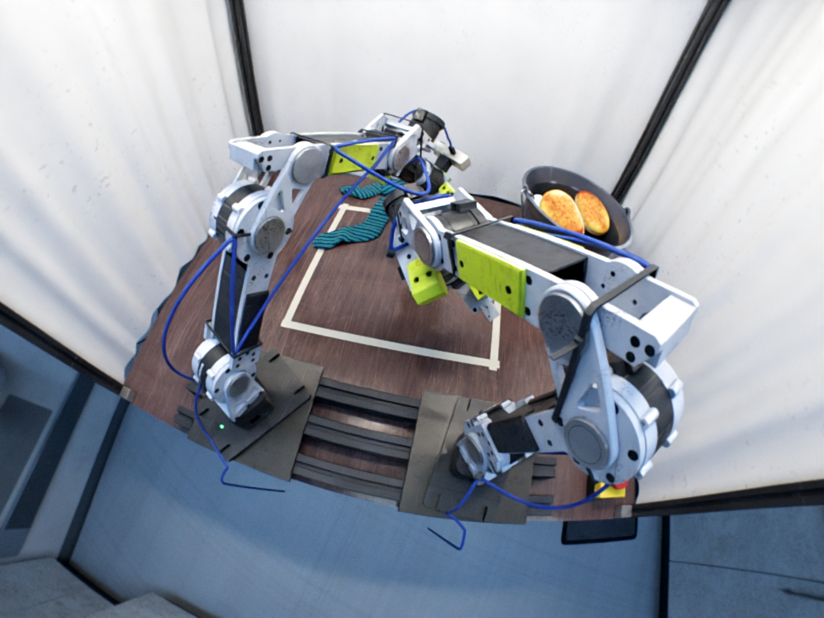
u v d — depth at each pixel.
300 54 0.664
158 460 1.120
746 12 0.259
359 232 0.840
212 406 0.503
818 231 0.209
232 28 0.569
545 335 0.188
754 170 0.313
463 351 0.676
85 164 0.345
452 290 0.764
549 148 0.786
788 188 0.254
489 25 0.535
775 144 0.263
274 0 0.518
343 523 1.113
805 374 0.213
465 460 0.431
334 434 0.521
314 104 0.811
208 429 0.477
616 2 0.394
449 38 0.593
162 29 0.374
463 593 0.954
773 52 0.231
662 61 0.462
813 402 0.192
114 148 0.408
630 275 0.177
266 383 0.543
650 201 0.657
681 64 0.426
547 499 0.469
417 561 1.038
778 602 0.390
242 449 0.468
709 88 0.389
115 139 0.402
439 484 0.470
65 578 0.582
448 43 0.605
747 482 0.252
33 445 0.651
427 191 0.397
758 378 0.293
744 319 0.337
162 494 1.031
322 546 1.042
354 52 0.650
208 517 1.025
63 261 0.358
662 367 0.163
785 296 0.259
